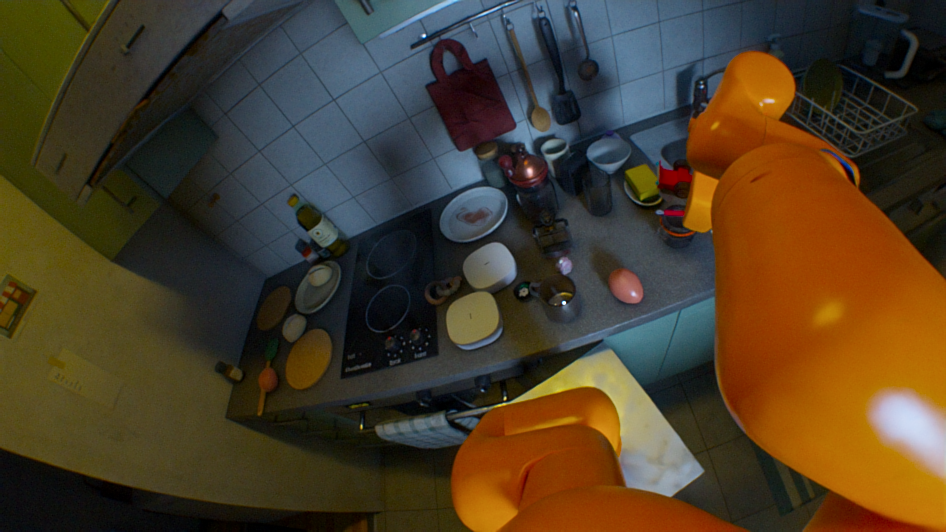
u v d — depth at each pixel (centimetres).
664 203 68.6
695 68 76.4
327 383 77.5
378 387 70.8
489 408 75.7
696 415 107.0
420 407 86.4
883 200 41.7
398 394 72.0
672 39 70.1
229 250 110.8
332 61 68.8
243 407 84.9
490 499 22.8
